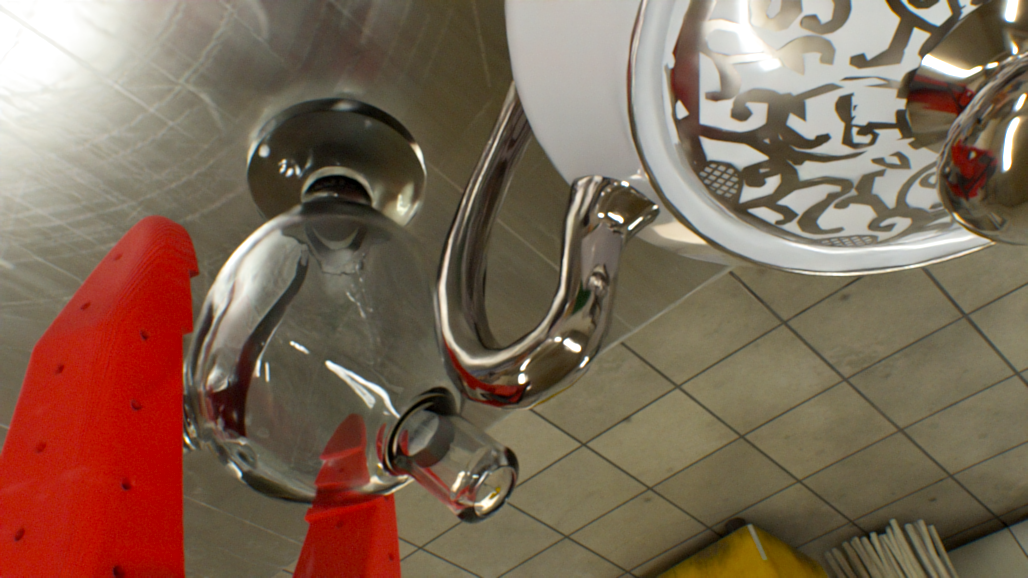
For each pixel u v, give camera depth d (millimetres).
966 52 83
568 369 103
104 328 119
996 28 82
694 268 216
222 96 172
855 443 1709
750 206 103
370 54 169
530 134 137
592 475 1688
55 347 121
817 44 86
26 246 189
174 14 161
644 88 96
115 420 113
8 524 110
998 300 1489
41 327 204
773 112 92
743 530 1780
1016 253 1423
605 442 1627
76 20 160
